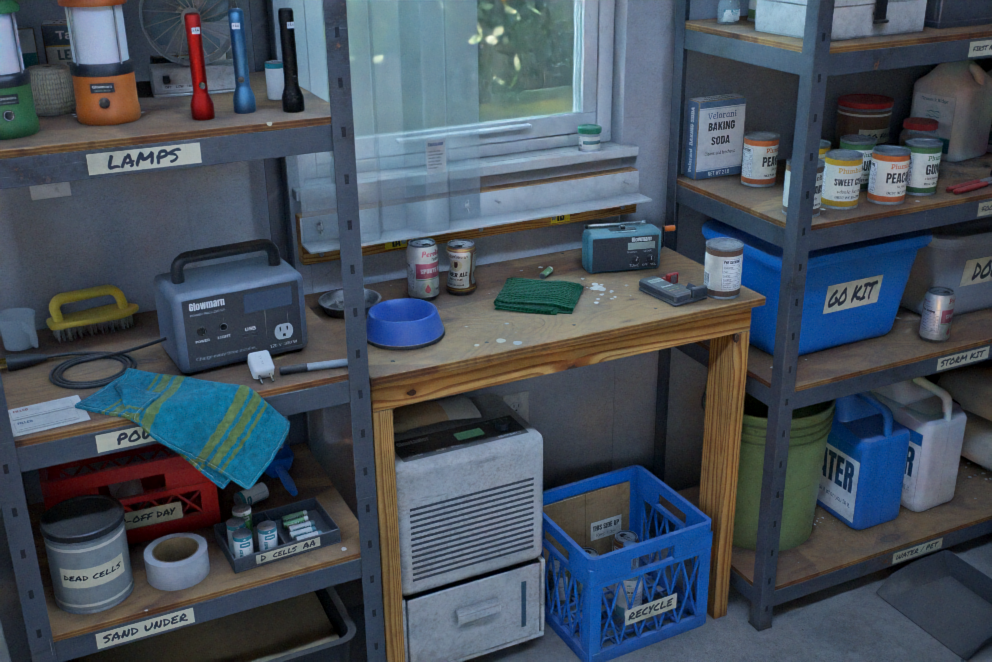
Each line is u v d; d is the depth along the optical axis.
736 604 2.700
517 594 2.447
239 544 1.982
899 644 2.559
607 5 2.500
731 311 2.297
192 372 1.903
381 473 2.095
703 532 2.521
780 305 2.320
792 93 2.754
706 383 2.734
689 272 2.467
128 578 1.925
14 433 1.714
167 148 1.644
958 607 2.680
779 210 2.343
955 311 2.724
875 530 2.793
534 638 2.590
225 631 2.211
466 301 2.320
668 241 2.658
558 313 2.252
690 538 2.507
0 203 2.048
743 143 2.741
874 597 2.721
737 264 2.290
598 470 2.901
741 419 2.458
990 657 2.516
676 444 2.990
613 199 2.561
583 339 2.156
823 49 2.104
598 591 2.430
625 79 2.533
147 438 1.785
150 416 1.763
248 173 2.228
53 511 1.899
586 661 2.498
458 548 2.333
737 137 2.579
